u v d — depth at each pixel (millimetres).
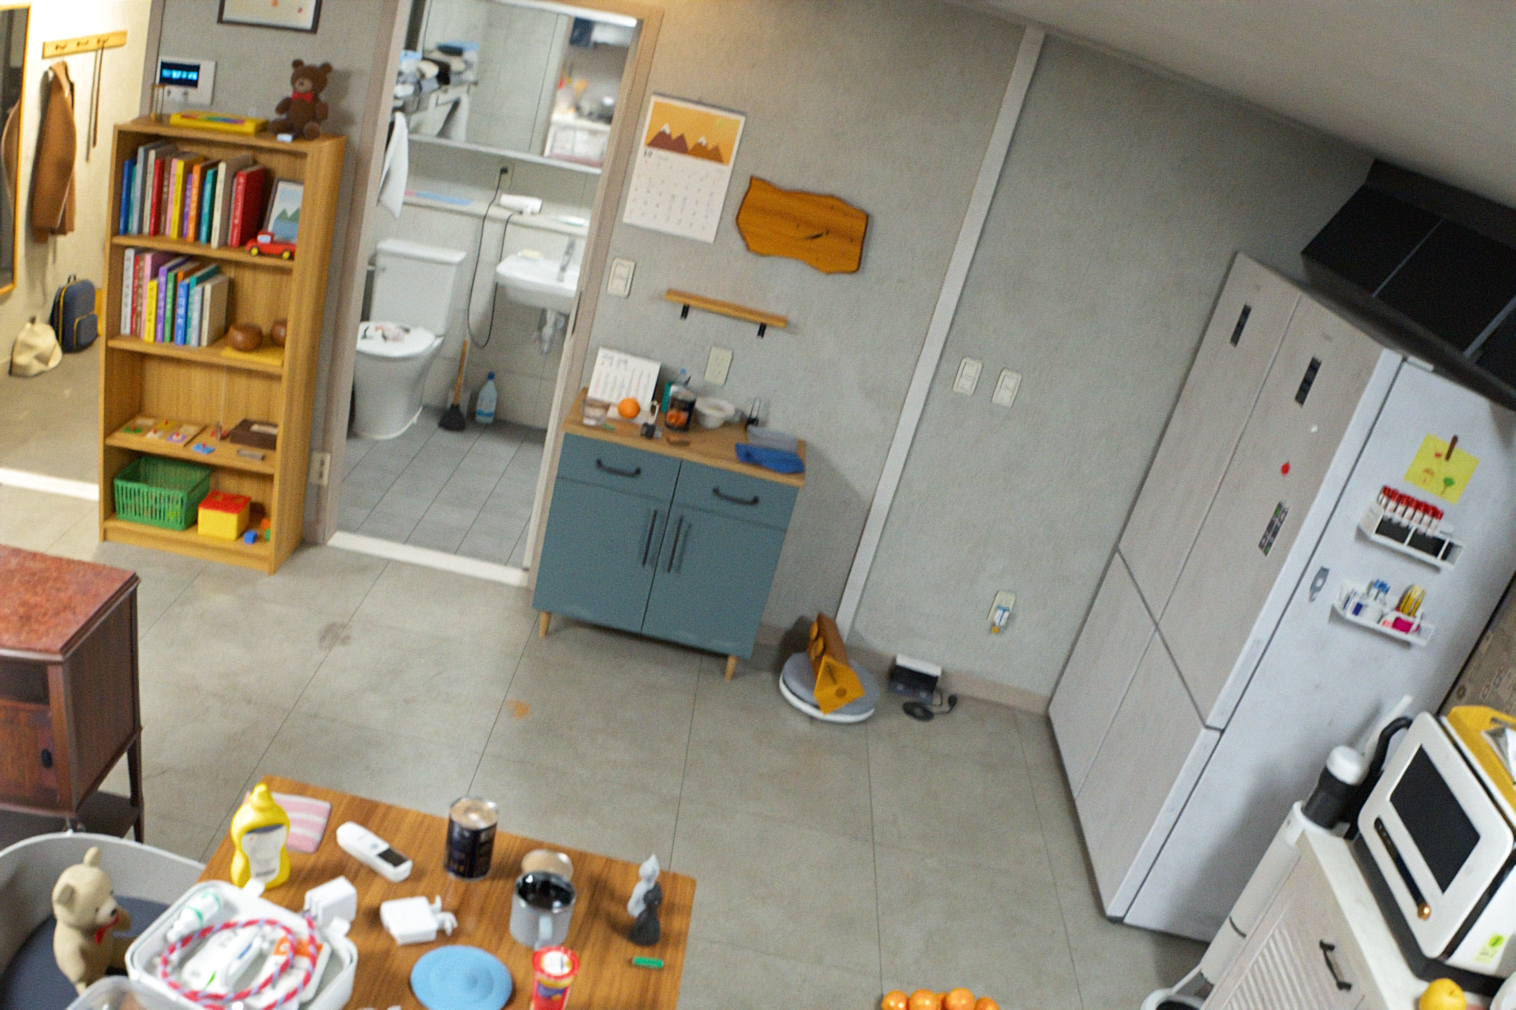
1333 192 3506
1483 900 2306
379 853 2076
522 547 4775
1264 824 3534
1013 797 4244
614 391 3971
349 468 4989
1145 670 3838
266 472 4239
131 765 2837
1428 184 3081
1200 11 1525
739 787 3872
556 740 3821
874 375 4011
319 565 4302
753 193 3613
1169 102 3385
